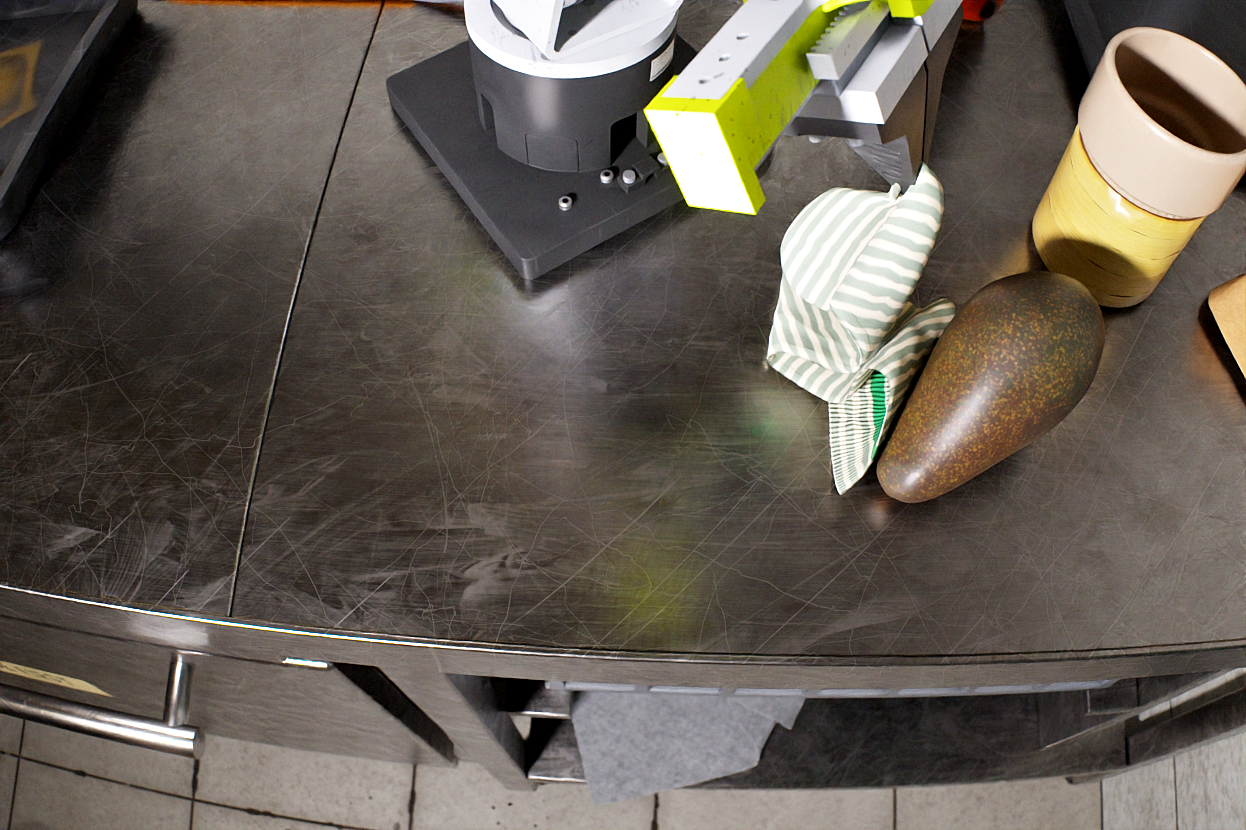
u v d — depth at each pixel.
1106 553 0.378
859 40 0.254
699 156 0.241
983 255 0.448
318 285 0.436
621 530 0.383
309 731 0.794
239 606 0.365
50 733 1.144
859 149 0.319
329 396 0.409
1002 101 0.499
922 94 0.296
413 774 1.154
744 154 0.238
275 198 0.461
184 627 0.373
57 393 0.408
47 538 0.375
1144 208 0.371
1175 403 0.412
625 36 0.396
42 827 1.079
